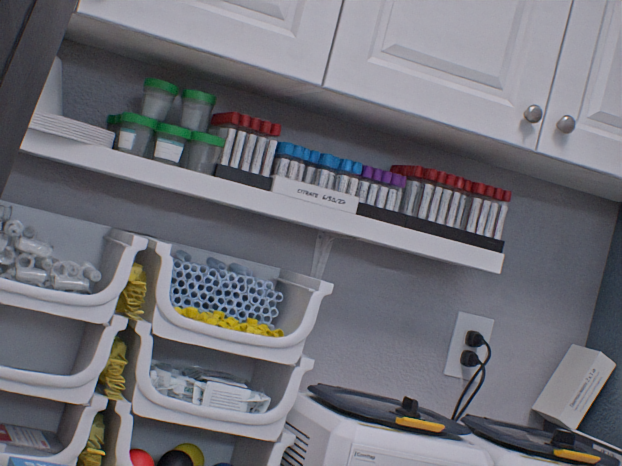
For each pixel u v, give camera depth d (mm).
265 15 1748
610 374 2237
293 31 1760
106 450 1880
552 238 2296
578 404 2205
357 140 2148
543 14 1891
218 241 2076
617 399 2198
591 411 2265
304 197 1918
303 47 1762
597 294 2339
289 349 1877
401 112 1844
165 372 1853
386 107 1832
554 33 1900
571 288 2318
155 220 2036
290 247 2120
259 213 2028
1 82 97
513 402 2293
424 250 1988
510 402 2291
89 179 1994
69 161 1784
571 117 1892
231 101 2066
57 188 1977
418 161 2191
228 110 2065
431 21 1828
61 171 1978
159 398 1807
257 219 2096
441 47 1837
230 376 1972
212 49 1717
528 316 2291
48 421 1976
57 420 1981
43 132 1768
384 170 2170
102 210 2005
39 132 1766
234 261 2067
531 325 2294
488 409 2276
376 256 2177
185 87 2037
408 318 2207
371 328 2184
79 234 1974
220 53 1721
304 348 2143
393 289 2193
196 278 1978
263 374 2036
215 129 2060
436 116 1842
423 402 2229
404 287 2200
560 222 2300
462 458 1822
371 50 1803
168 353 2037
